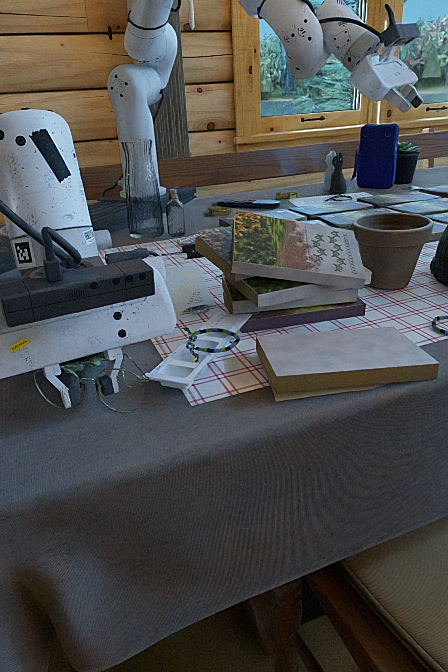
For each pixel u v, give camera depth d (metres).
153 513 0.445
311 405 0.492
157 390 0.541
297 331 0.651
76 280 0.404
